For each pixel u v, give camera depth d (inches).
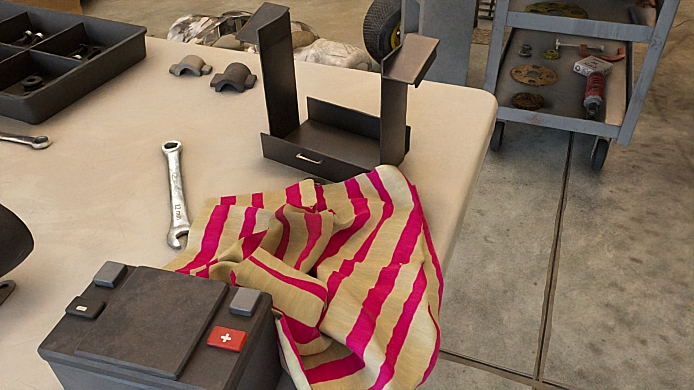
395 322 16.10
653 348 49.41
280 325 13.22
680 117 78.12
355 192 20.81
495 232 61.20
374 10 82.49
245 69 28.00
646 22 60.07
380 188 20.28
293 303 14.49
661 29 55.19
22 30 32.19
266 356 13.52
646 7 63.22
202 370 11.67
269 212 19.17
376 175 20.16
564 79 74.37
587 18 61.30
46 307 17.12
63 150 23.66
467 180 21.56
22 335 16.34
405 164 22.33
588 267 56.94
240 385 12.09
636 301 53.46
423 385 47.11
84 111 26.10
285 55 22.07
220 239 18.76
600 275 56.08
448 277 56.33
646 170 69.06
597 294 54.22
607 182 67.43
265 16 21.26
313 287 15.08
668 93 83.23
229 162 22.72
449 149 23.06
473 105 25.71
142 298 12.90
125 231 19.67
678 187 66.40
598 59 75.97
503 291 54.76
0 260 15.92
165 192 21.31
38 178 22.18
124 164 22.78
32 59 28.48
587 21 57.32
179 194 20.86
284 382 14.94
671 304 53.10
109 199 21.06
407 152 22.90
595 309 52.83
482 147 23.47
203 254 18.62
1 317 16.87
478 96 26.33
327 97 26.59
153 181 21.86
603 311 52.63
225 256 17.05
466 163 22.29
